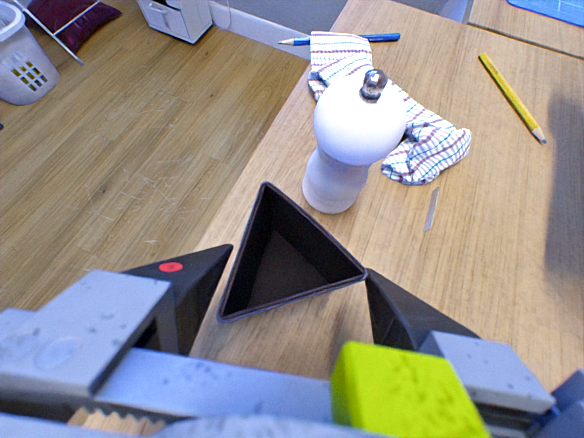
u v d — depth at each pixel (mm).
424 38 332
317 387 51
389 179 244
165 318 66
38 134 1091
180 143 1117
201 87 1252
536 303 206
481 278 212
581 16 366
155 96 1212
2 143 1064
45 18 1233
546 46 341
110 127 1128
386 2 358
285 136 257
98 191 1006
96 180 1024
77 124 1123
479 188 246
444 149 223
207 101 1220
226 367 52
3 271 872
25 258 892
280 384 51
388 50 318
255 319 189
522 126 281
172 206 1000
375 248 216
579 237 232
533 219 236
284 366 178
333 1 1095
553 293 210
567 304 207
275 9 1230
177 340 77
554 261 221
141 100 1198
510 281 212
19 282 862
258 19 1303
